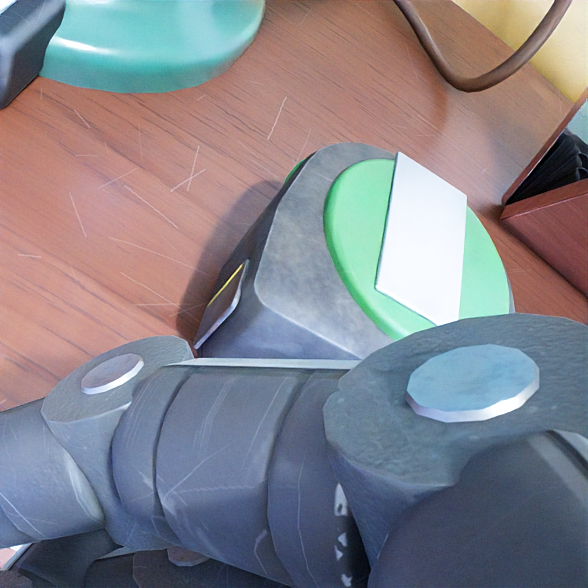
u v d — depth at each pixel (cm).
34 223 14.8
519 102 23.4
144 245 15.4
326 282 11.9
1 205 14.7
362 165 13.0
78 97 16.5
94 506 5.9
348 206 12.4
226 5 16.9
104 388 5.6
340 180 12.6
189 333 14.9
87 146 16.0
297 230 12.2
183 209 16.1
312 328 11.6
